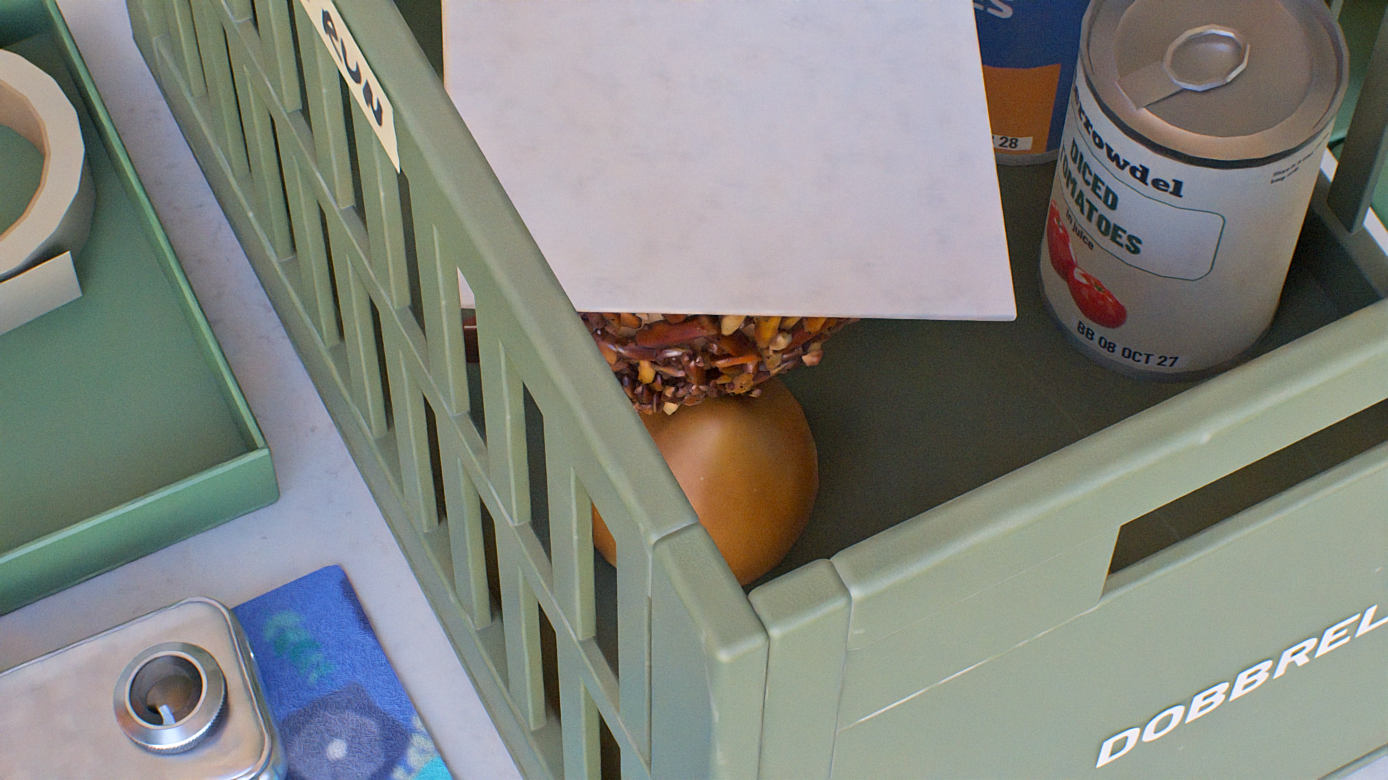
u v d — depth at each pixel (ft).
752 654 1.827
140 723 2.616
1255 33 2.692
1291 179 2.667
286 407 2.944
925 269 2.415
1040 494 1.878
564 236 2.373
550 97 2.436
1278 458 2.868
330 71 2.303
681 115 2.449
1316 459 2.868
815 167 2.445
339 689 2.770
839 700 1.961
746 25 2.504
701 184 2.419
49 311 2.986
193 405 2.929
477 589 2.597
